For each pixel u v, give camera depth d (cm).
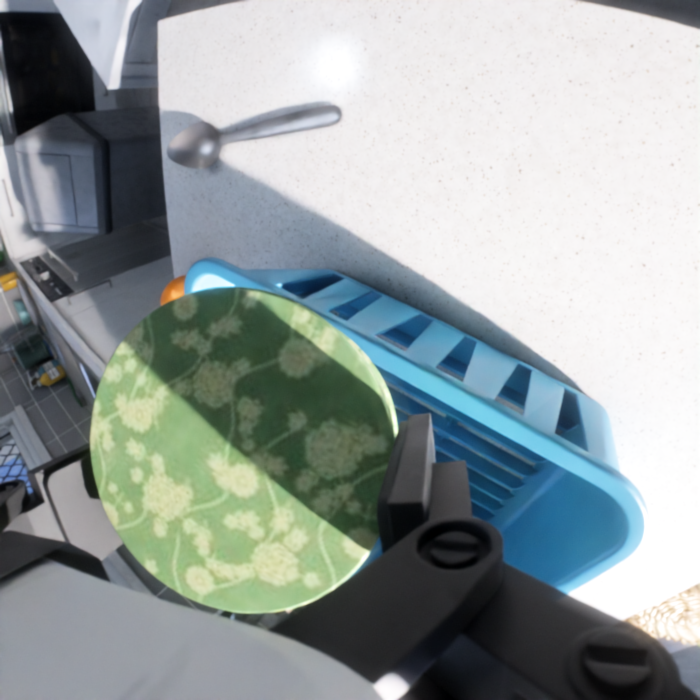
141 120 108.5
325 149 23.1
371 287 26.4
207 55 24.3
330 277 27.8
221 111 26.4
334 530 7.0
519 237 18.9
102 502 7.7
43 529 6.7
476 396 14.8
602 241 16.3
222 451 7.5
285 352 7.6
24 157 81.6
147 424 7.8
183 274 40.9
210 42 23.5
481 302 22.1
